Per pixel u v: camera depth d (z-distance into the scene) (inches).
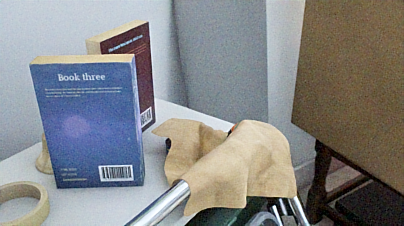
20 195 21.87
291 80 49.95
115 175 22.27
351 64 36.08
